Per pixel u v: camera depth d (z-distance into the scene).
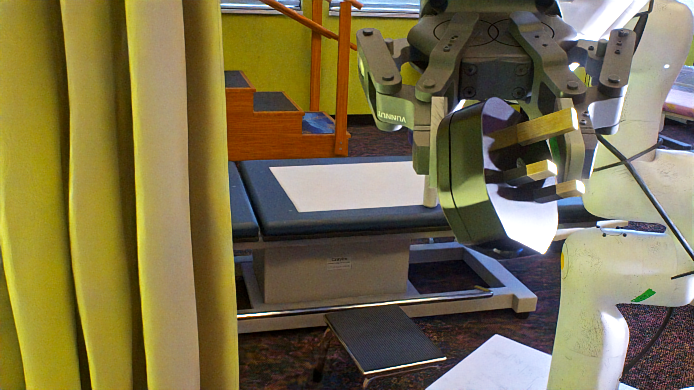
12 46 0.911
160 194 1.012
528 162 0.262
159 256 1.037
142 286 1.029
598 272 0.839
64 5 0.880
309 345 2.232
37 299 1.029
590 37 0.470
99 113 0.991
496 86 0.317
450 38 0.310
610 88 0.282
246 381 2.022
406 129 5.318
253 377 2.043
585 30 0.461
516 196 0.248
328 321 1.935
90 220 1.002
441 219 2.163
